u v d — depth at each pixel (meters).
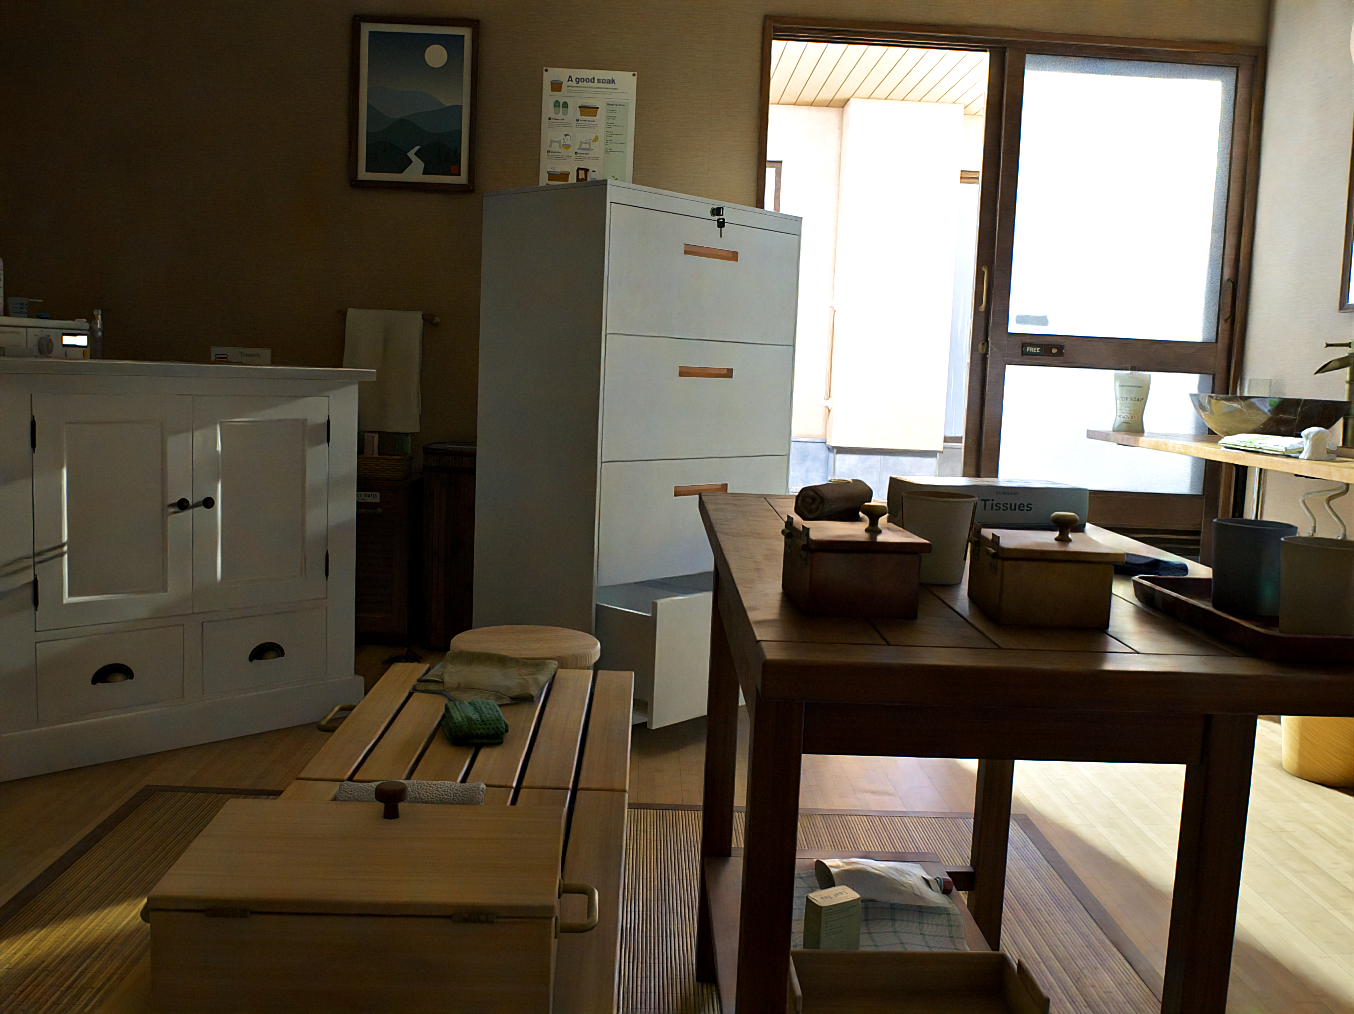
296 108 3.953
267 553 2.910
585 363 2.904
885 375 7.313
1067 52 4.025
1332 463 2.739
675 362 3.056
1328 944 2.018
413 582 3.904
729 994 1.399
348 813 1.009
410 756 1.479
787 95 7.143
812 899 1.466
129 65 3.922
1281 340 3.869
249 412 2.832
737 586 1.037
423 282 4.026
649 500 3.039
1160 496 4.199
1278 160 3.921
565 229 2.927
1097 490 4.197
